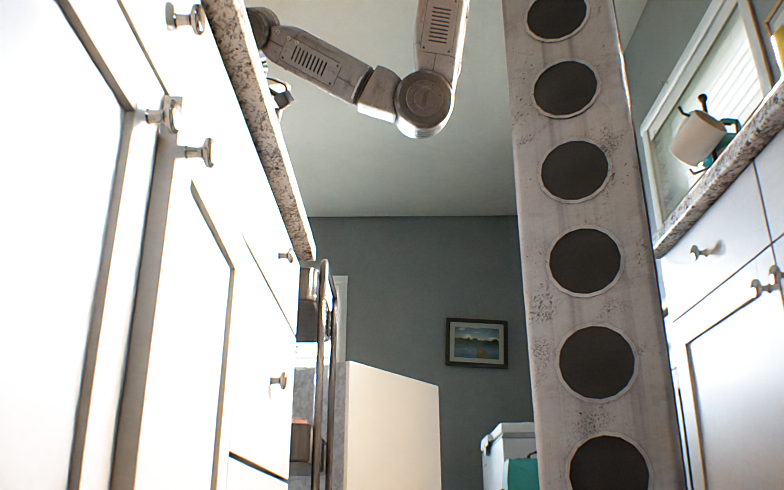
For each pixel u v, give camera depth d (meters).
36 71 0.440
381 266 5.420
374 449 2.318
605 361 0.566
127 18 0.581
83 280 0.509
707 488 1.336
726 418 1.266
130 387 0.565
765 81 2.214
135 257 0.591
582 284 0.595
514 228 5.532
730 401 1.251
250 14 1.144
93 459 0.503
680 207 1.383
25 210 0.428
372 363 5.133
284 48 1.160
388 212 5.515
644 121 3.353
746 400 1.191
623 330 0.570
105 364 0.528
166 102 0.612
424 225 5.548
